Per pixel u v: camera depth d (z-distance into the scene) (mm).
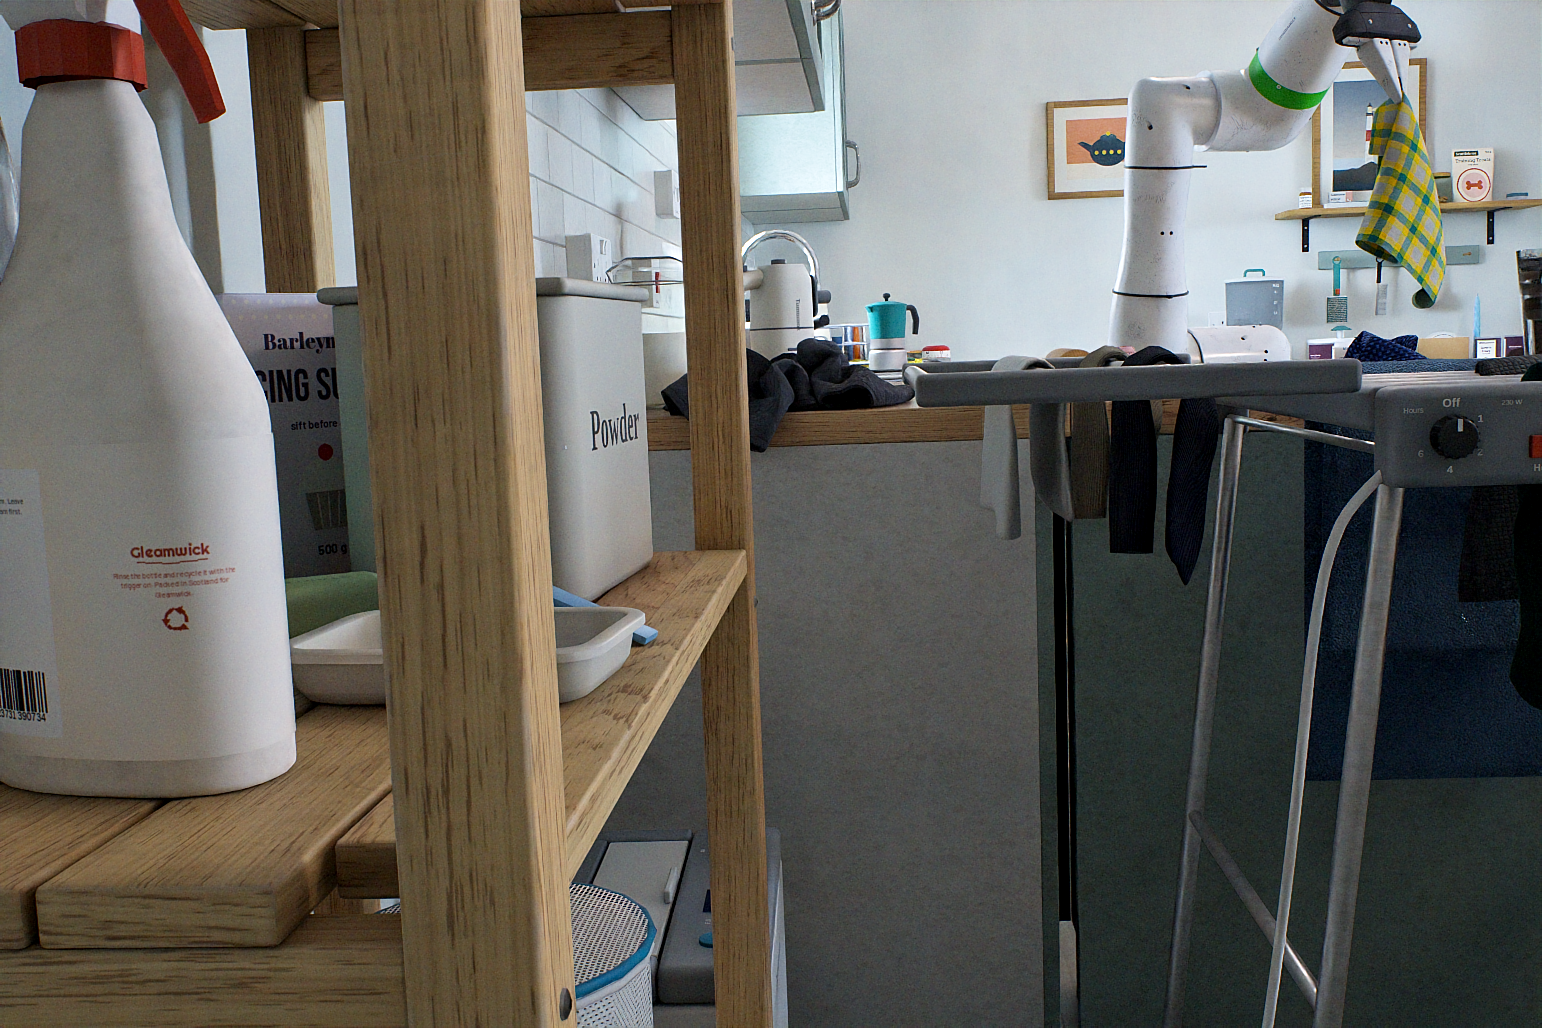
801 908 1689
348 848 378
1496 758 1419
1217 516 1434
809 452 1627
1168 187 2280
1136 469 1113
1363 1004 1659
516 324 334
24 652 424
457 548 331
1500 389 899
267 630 429
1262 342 2385
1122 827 1654
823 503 1632
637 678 554
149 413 407
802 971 1698
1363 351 1956
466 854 340
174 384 409
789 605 1649
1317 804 1636
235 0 813
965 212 4974
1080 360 1455
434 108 320
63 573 416
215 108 412
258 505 425
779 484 1633
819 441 1625
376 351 327
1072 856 2192
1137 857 1657
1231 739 1634
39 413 413
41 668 423
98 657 417
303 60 887
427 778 338
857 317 5040
